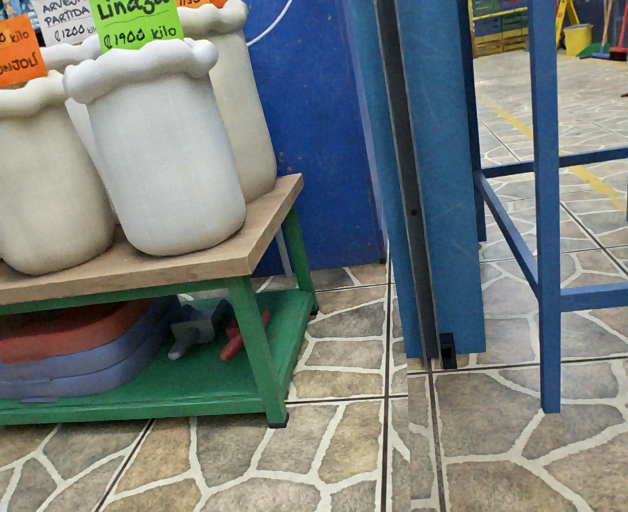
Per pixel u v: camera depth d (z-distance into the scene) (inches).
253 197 38.92
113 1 29.07
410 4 28.57
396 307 46.31
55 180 30.83
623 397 30.42
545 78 22.80
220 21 33.57
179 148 27.71
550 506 24.87
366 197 53.14
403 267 35.60
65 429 39.36
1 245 31.64
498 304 43.16
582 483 25.65
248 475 31.07
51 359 37.00
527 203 63.46
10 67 31.65
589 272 44.84
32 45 30.96
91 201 32.67
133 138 27.16
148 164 27.69
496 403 32.33
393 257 35.40
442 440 30.43
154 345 41.66
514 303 42.77
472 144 51.41
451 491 26.95
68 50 35.12
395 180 33.06
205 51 27.79
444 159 31.99
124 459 34.74
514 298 43.50
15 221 30.60
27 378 38.14
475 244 34.05
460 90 30.10
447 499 26.55
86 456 35.84
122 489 32.11
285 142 52.00
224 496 29.91
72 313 38.87
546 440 28.72
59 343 36.40
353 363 39.67
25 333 37.06
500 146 92.58
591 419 29.41
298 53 48.11
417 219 33.79
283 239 55.98
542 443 28.59
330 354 41.49
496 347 37.72
